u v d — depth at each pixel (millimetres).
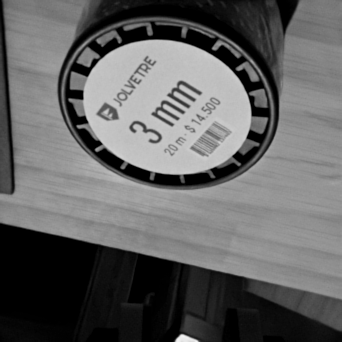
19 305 1939
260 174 351
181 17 235
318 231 371
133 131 267
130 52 245
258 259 390
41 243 1766
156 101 257
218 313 500
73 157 360
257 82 251
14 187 379
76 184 372
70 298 1892
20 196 383
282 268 393
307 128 329
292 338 516
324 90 315
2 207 390
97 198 376
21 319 1624
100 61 249
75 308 1917
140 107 260
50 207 385
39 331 1645
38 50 321
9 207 389
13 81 334
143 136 268
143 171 285
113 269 853
